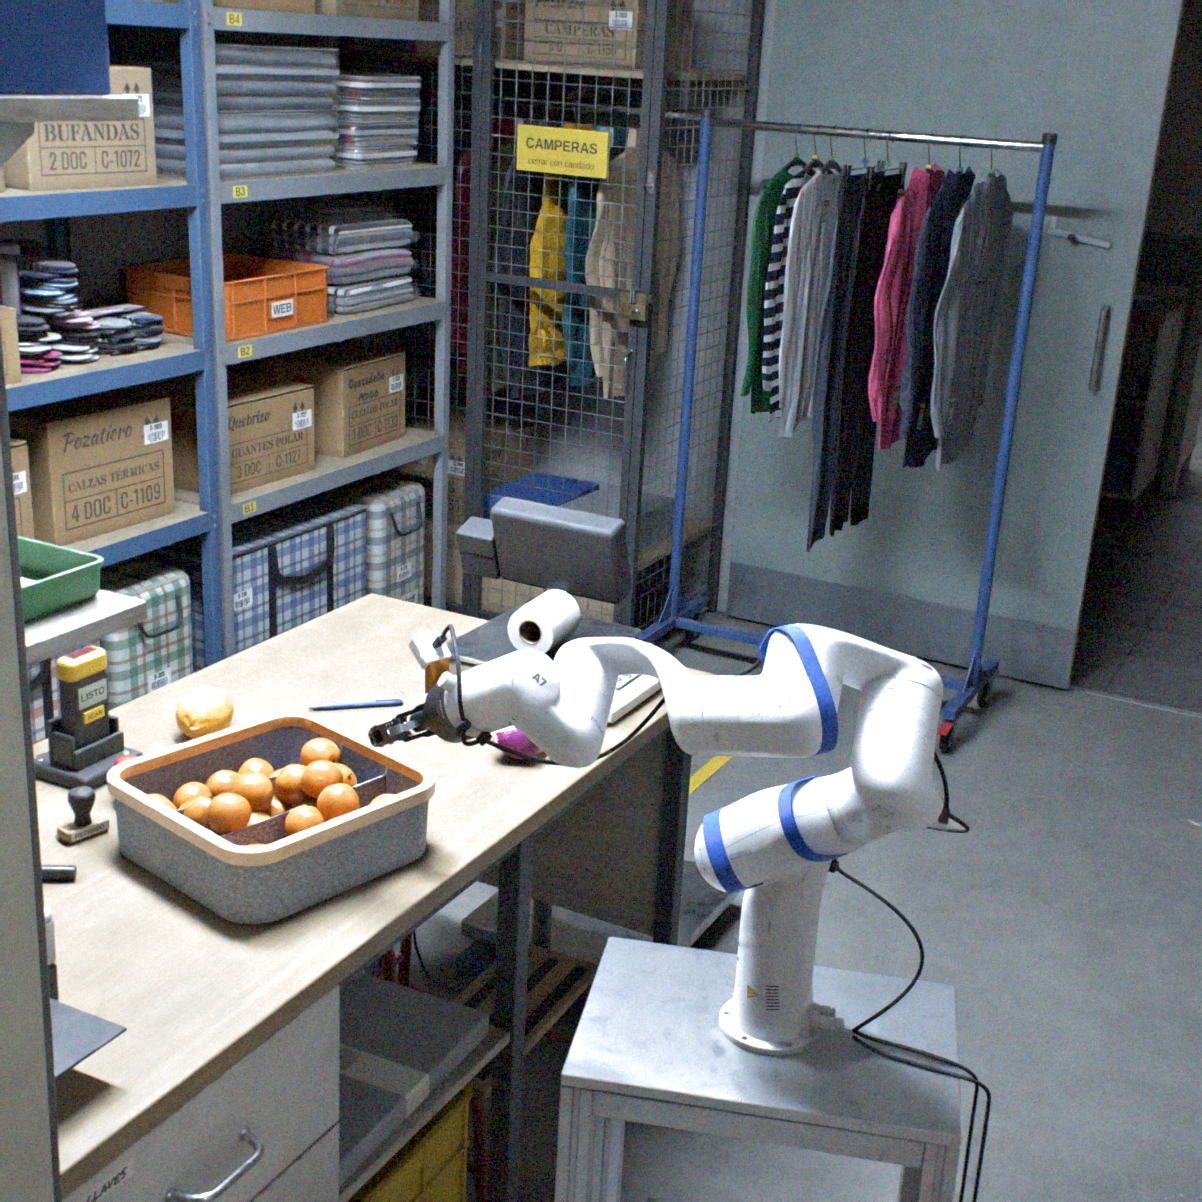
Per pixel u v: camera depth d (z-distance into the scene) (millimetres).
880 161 4403
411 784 2061
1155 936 3543
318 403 4400
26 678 1232
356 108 4161
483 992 2736
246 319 3899
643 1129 2818
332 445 4421
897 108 4617
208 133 3622
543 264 4738
